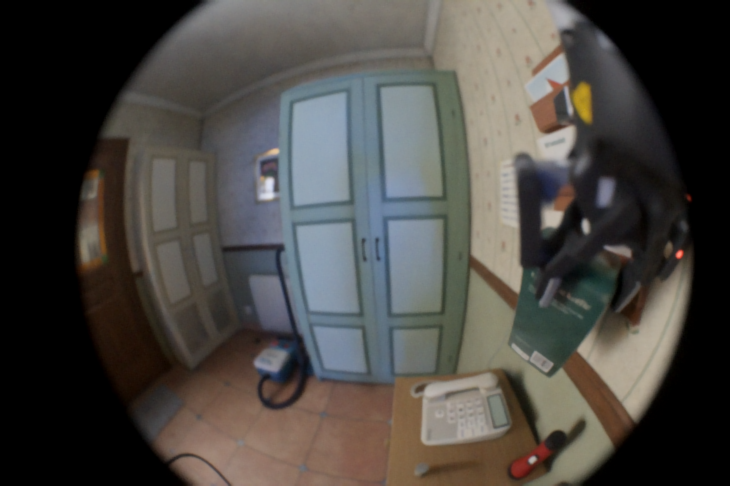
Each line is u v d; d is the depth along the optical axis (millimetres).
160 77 450
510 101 423
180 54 397
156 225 930
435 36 913
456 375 540
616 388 107
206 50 551
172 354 1082
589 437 102
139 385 501
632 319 121
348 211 1023
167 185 1002
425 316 1116
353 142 943
